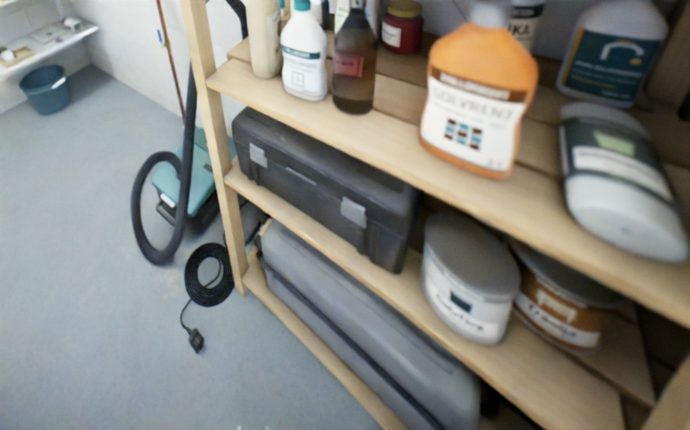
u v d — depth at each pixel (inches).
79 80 93.17
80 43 97.17
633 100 21.02
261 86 27.55
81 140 71.82
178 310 42.71
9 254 52.23
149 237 51.16
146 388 37.50
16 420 37.46
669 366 22.62
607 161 16.33
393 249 24.00
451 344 22.04
